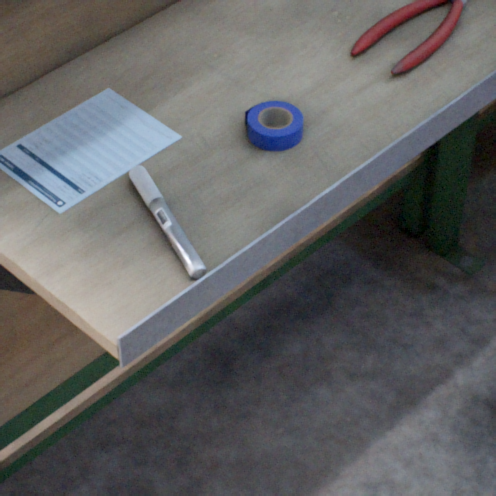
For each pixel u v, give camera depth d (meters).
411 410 2.029
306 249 2.029
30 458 1.762
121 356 1.063
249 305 2.182
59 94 1.286
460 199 2.189
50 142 1.233
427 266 2.250
